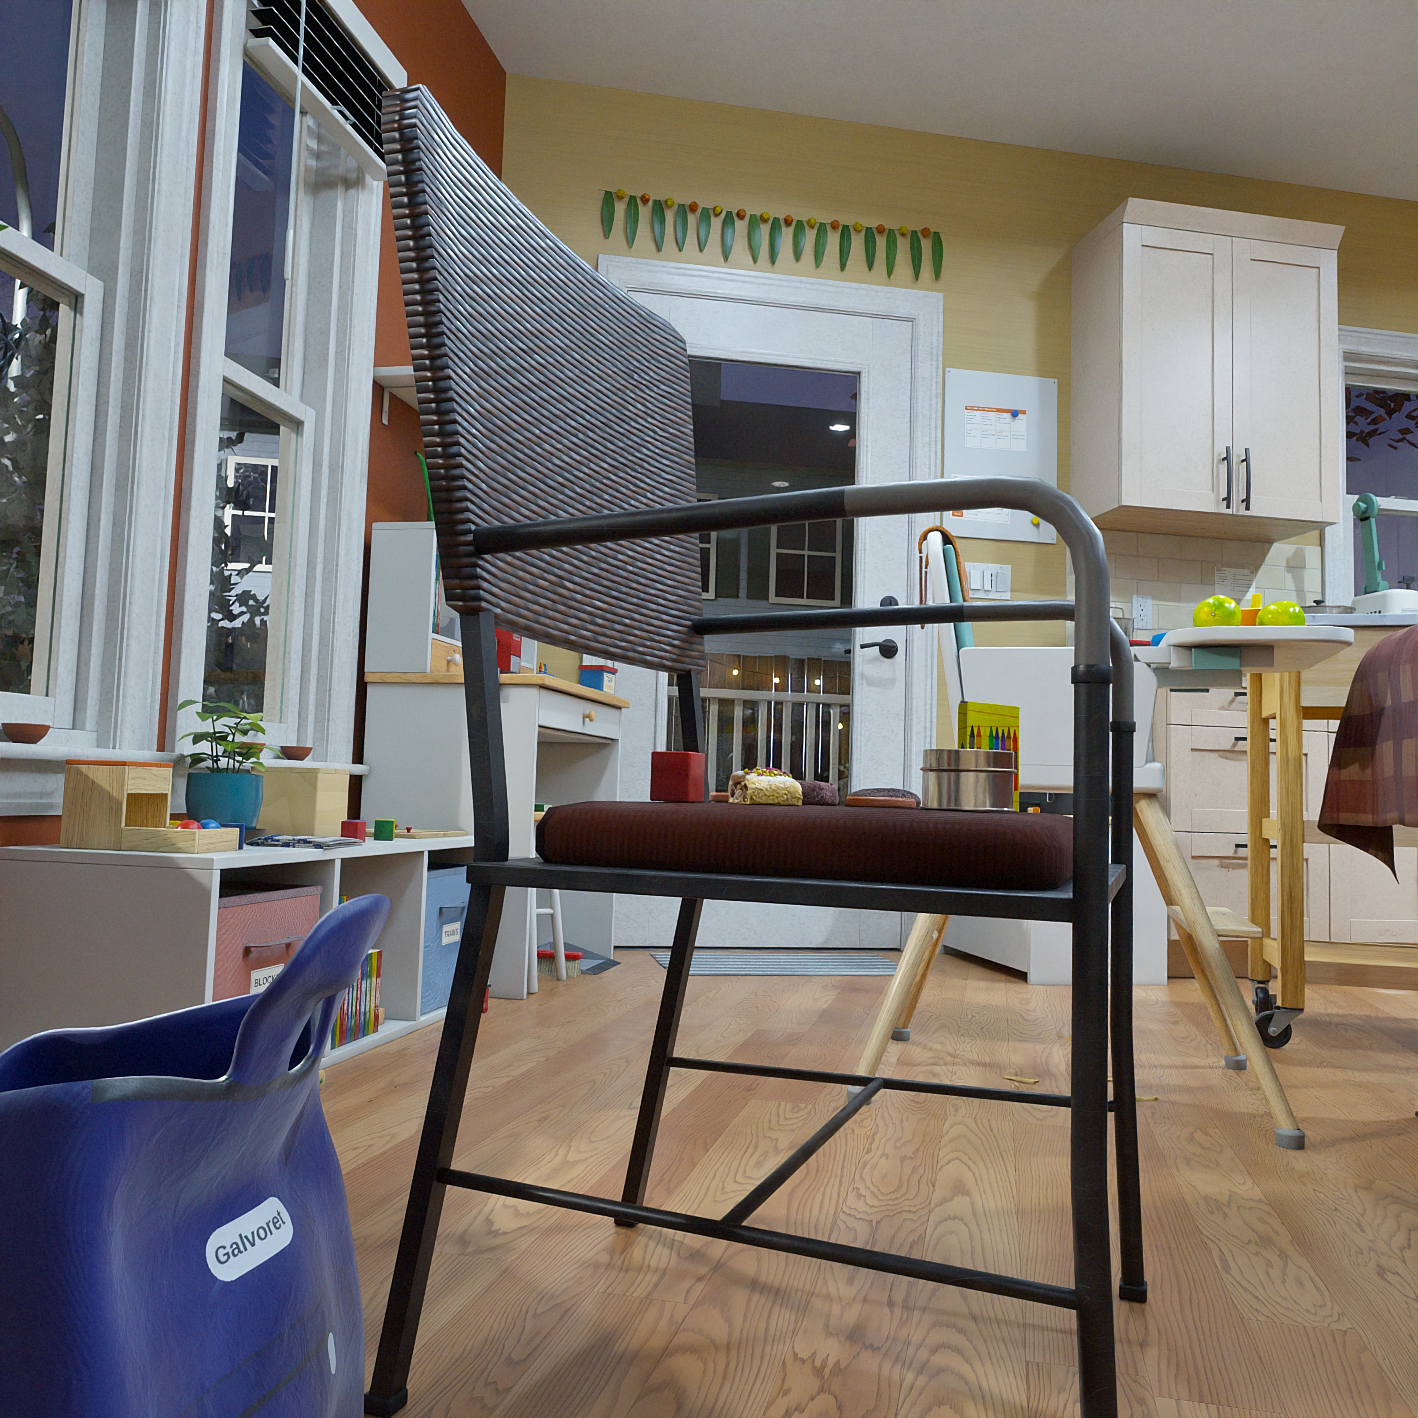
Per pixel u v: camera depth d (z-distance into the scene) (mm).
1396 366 4372
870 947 3821
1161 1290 1207
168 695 2226
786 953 3709
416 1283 924
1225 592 4140
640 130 3866
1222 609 1881
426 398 950
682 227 3855
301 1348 673
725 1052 2257
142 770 1847
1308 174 4248
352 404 2847
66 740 2010
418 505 3231
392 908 2398
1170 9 3394
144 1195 576
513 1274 1196
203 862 1720
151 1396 551
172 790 2220
